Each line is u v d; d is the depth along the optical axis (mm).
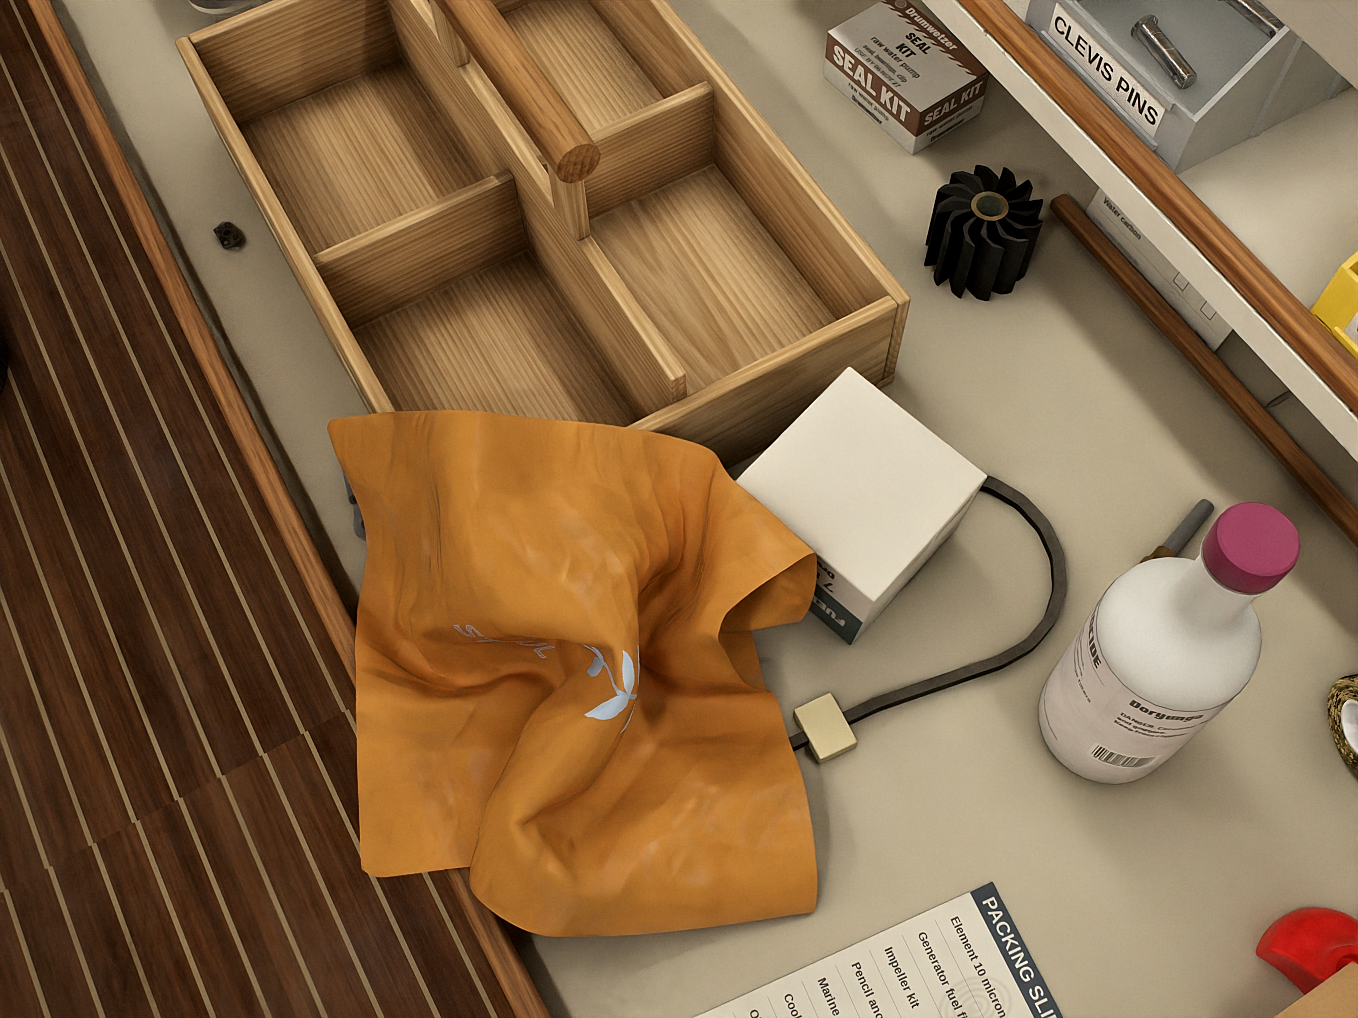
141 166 867
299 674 1654
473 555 603
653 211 828
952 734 677
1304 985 609
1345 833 649
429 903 1520
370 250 743
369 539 719
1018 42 600
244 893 1529
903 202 839
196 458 1803
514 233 797
